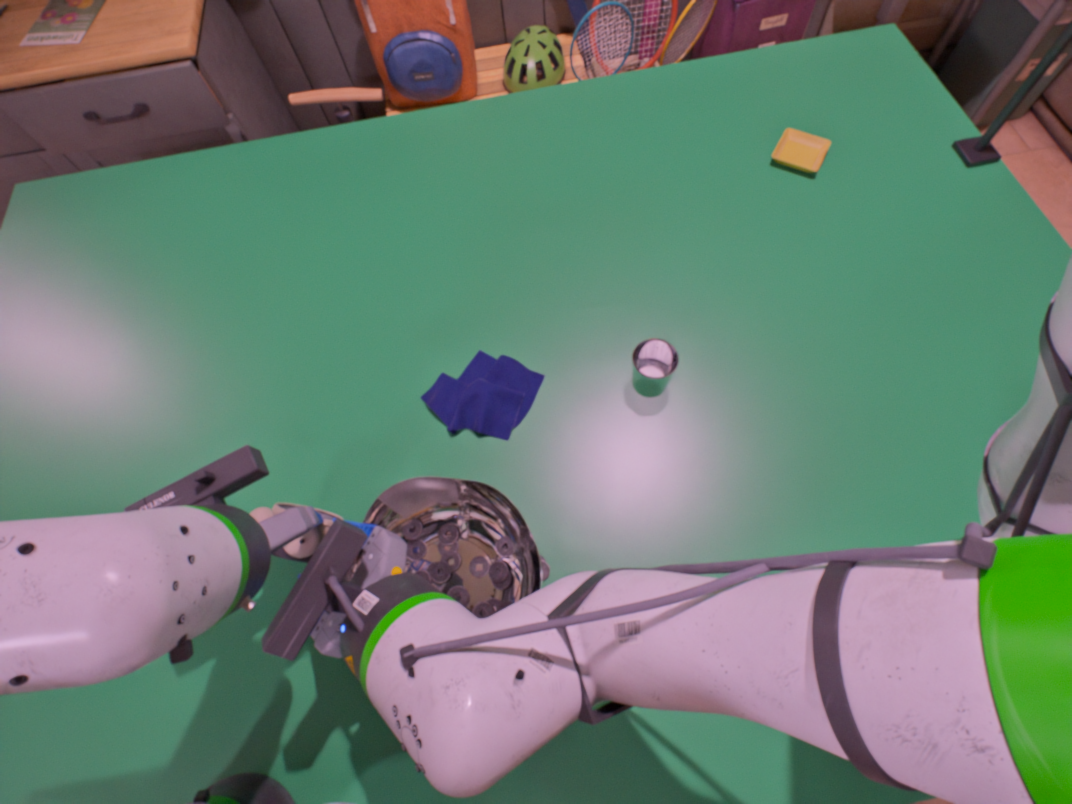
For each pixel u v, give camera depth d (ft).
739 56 3.834
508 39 5.740
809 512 2.465
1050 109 6.550
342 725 2.212
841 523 2.436
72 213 3.556
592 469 2.610
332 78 5.764
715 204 3.269
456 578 2.370
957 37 6.781
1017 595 0.744
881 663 0.836
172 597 1.112
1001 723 0.716
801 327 2.875
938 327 2.828
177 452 2.777
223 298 3.183
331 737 2.196
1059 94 6.323
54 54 4.058
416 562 2.410
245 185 3.573
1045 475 1.149
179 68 4.077
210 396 2.906
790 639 0.984
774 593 1.079
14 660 0.994
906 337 2.814
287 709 2.248
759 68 3.768
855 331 2.846
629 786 2.069
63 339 3.124
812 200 3.239
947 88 6.939
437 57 4.829
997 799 0.739
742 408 2.699
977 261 2.987
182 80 4.156
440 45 4.770
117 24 4.179
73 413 2.911
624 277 3.080
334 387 2.885
